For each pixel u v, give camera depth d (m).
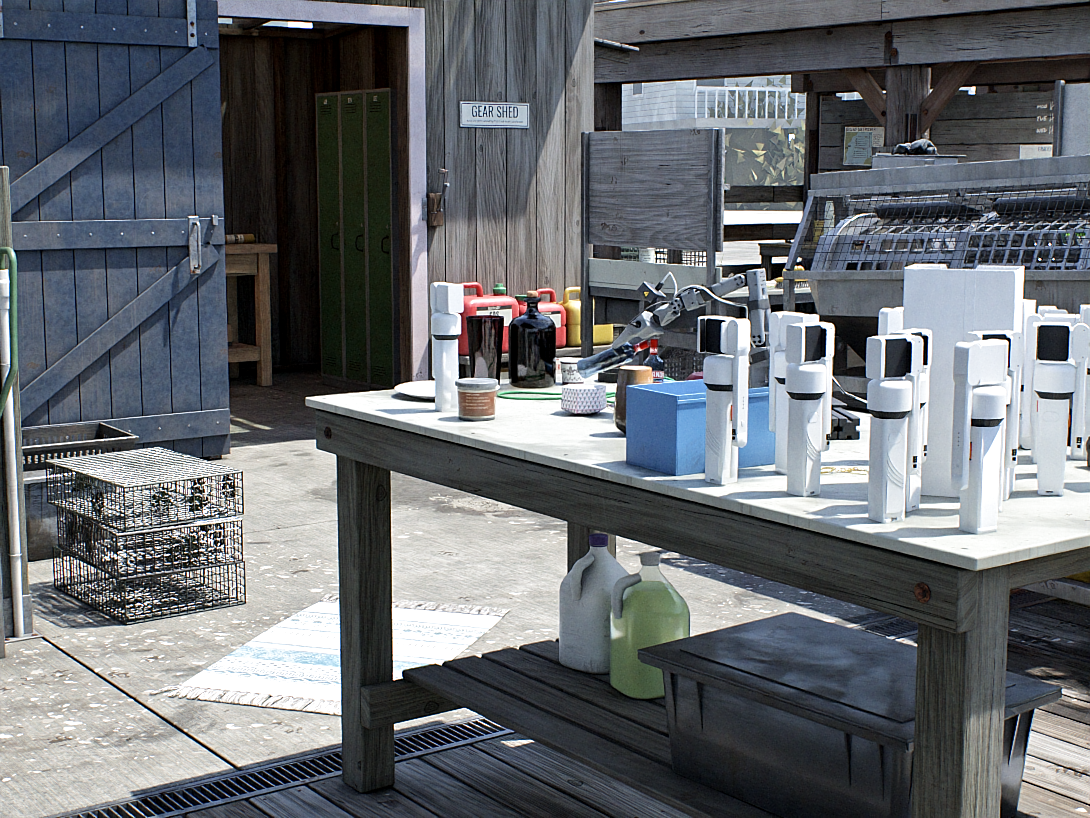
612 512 2.671
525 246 8.551
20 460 4.679
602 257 12.143
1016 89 14.458
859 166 12.972
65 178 7.020
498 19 8.285
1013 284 2.362
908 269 2.415
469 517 6.359
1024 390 2.593
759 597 5.175
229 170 10.597
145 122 7.200
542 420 3.177
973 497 2.187
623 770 2.964
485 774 3.663
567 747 3.082
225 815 3.430
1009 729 2.685
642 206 6.756
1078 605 5.082
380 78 10.334
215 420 7.549
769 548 2.376
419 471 3.153
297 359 11.054
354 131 9.679
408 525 6.216
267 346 10.172
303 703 4.126
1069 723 4.001
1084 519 2.283
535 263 8.602
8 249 4.479
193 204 7.379
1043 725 3.987
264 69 10.657
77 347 7.120
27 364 7.020
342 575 3.527
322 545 5.886
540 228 8.596
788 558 2.346
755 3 10.152
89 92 7.036
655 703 3.350
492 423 3.139
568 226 8.701
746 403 2.509
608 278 6.981
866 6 9.422
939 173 5.197
